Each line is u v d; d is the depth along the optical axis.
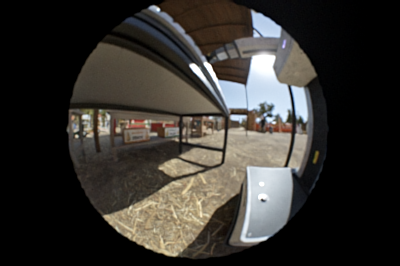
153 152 1.162
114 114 0.555
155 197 0.336
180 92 0.346
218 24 0.594
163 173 0.655
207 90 0.222
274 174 0.245
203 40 1.373
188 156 1.169
